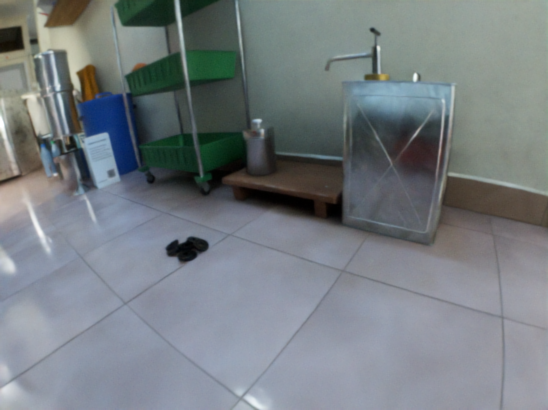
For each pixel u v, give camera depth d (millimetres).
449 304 393
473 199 658
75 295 496
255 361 350
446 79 580
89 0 1329
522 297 365
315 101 843
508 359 275
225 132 1107
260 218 754
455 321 359
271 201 856
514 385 239
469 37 493
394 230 592
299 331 393
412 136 482
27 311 445
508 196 589
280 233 669
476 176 635
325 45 733
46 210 1045
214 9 888
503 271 435
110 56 1464
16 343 363
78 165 1254
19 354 342
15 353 342
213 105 1118
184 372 337
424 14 531
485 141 583
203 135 1192
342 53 716
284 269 537
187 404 293
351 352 347
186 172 1289
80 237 750
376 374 309
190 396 303
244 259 581
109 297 489
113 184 1272
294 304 447
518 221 593
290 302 452
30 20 3561
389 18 589
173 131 1367
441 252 525
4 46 3530
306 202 825
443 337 339
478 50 495
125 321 429
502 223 596
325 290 470
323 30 713
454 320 362
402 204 555
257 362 349
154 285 520
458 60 538
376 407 268
